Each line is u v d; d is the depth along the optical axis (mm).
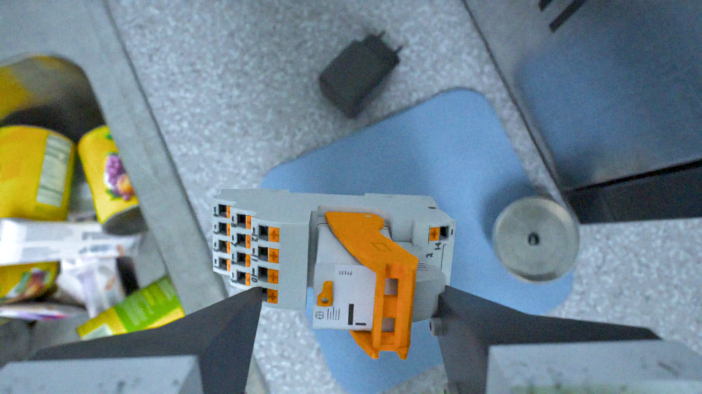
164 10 374
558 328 93
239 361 114
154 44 371
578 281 356
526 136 368
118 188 432
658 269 358
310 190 355
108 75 365
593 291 355
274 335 346
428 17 379
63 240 428
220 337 98
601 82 257
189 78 368
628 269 358
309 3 378
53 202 433
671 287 357
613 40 236
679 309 355
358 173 358
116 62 364
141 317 425
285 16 376
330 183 356
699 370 75
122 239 487
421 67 373
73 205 486
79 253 448
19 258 399
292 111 367
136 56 369
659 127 231
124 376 79
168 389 75
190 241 349
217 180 359
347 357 341
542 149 349
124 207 425
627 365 77
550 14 274
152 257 518
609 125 266
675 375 74
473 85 373
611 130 266
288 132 365
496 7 326
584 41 256
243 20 375
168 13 374
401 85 371
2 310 465
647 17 210
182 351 89
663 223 363
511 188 359
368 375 340
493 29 343
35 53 368
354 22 377
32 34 367
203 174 359
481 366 88
